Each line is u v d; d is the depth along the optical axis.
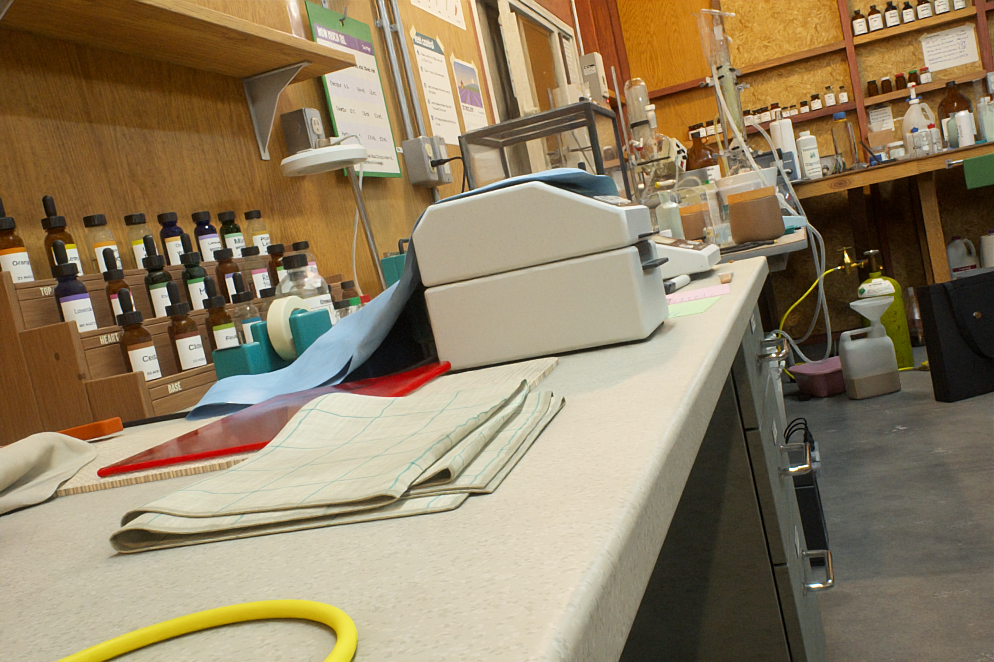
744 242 2.435
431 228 0.772
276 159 1.650
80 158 1.202
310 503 0.381
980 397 3.423
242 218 1.517
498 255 0.758
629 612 0.283
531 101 3.349
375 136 1.990
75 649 0.289
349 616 0.266
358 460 0.446
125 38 1.249
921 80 5.022
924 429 3.158
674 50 5.427
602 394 0.539
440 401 0.539
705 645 1.202
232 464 0.556
